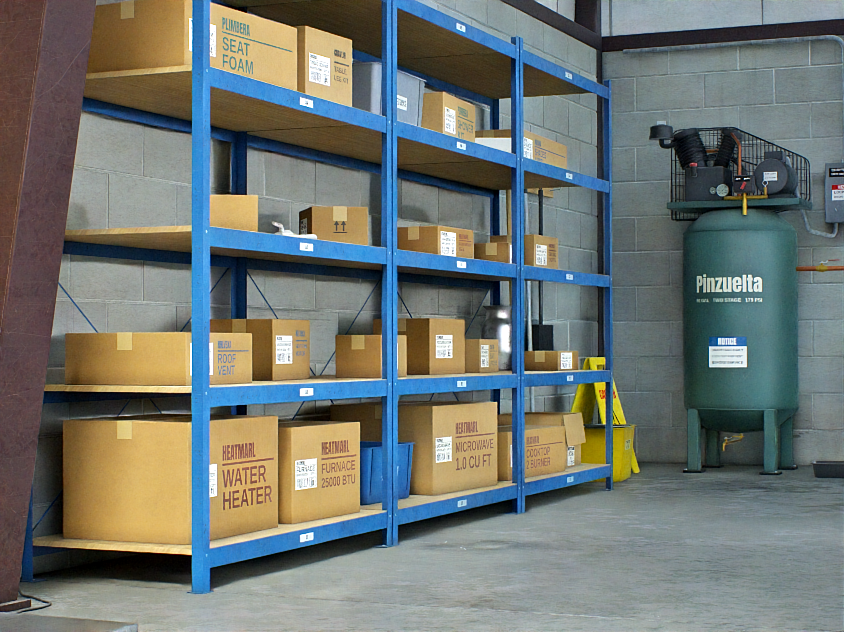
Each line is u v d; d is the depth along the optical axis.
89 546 4.793
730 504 7.243
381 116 5.721
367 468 5.940
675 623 4.125
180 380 4.793
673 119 9.875
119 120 5.450
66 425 4.914
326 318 6.768
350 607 4.396
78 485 4.894
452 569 5.148
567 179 7.465
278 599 4.537
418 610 4.345
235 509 4.982
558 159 7.840
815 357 9.524
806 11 9.738
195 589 4.647
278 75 5.241
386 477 5.767
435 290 7.764
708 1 9.977
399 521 5.820
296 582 4.867
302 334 5.753
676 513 6.861
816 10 9.714
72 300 5.118
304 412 6.588
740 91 9.720
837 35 9.505
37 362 4.316
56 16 4.178
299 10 6.092
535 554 5.517
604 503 7.312
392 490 5.771
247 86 4.895
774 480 8.534
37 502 5.035
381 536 6.054
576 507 7.134
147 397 5.480
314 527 5.247
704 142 9.800
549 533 6.139
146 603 4.464
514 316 6.909
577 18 10.115
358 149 6.570
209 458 4.676
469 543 5.832
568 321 9.468
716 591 4.663
